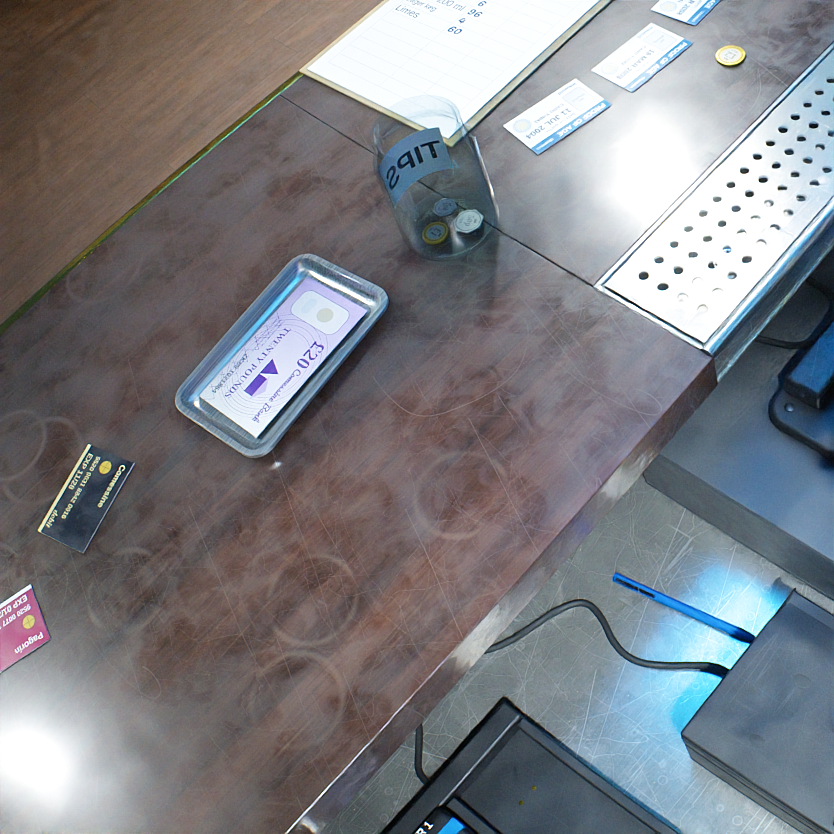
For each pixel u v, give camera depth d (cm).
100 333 87.4
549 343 84.2
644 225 91.5
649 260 89.1
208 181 98.9
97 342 86.8
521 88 103.9
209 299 89.3
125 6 312.9
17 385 84.1
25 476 77.9
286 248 92.6
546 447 78.1
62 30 308.6
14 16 318.0
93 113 279.3
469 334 85.2
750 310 84.9
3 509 75.8
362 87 105.3
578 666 86.5
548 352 83.7
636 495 97.0
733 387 93.6
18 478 77.8
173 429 80.6
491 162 97.6
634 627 88.6
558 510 74.7
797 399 90.5
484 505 75.2
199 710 65.1
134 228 95.6
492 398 81.2
